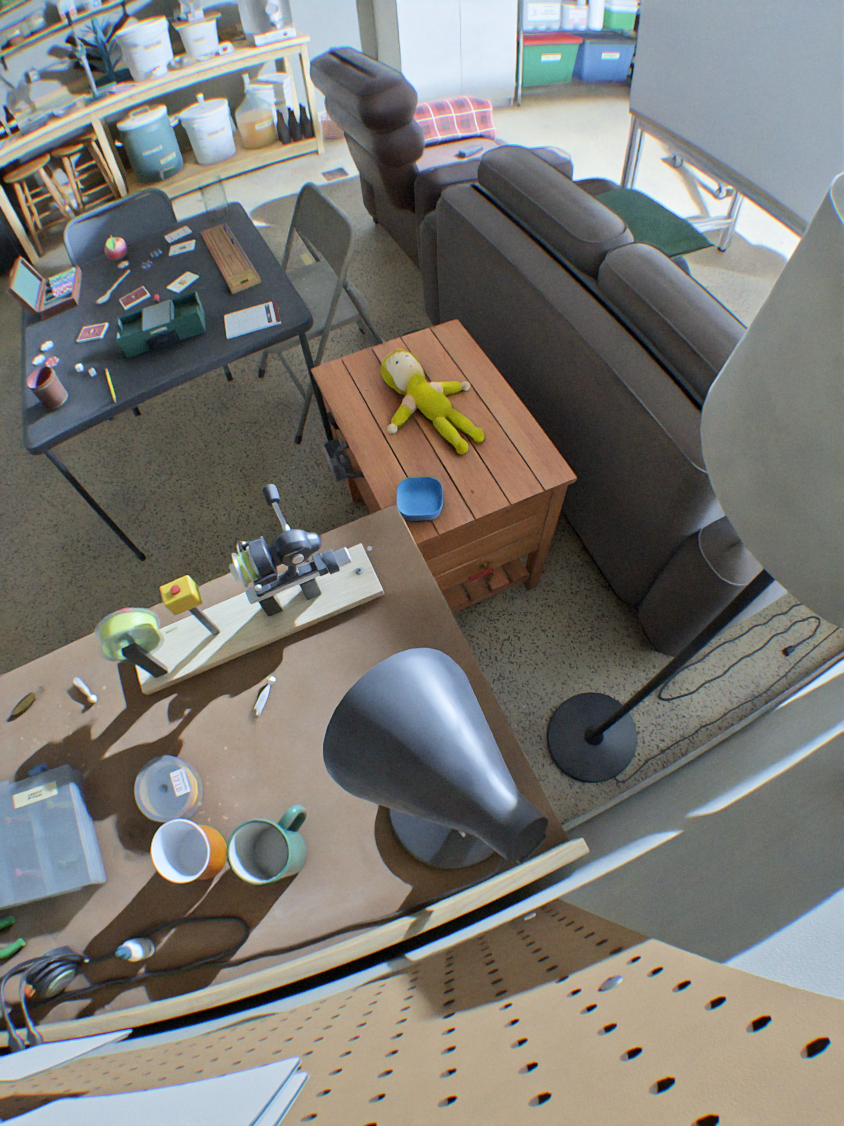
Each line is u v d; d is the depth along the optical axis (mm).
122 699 842
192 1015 664
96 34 2243
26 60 2248
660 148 3280
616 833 826
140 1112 78
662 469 1223
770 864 271
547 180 1445
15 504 2170
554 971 219
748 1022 96
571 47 3294
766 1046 82
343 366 1528
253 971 663
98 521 2094
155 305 1569
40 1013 620
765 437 402
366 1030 243
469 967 301
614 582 1681
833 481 351
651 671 1721
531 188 1450
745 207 2916
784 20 966
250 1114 70
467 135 2430
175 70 2501
